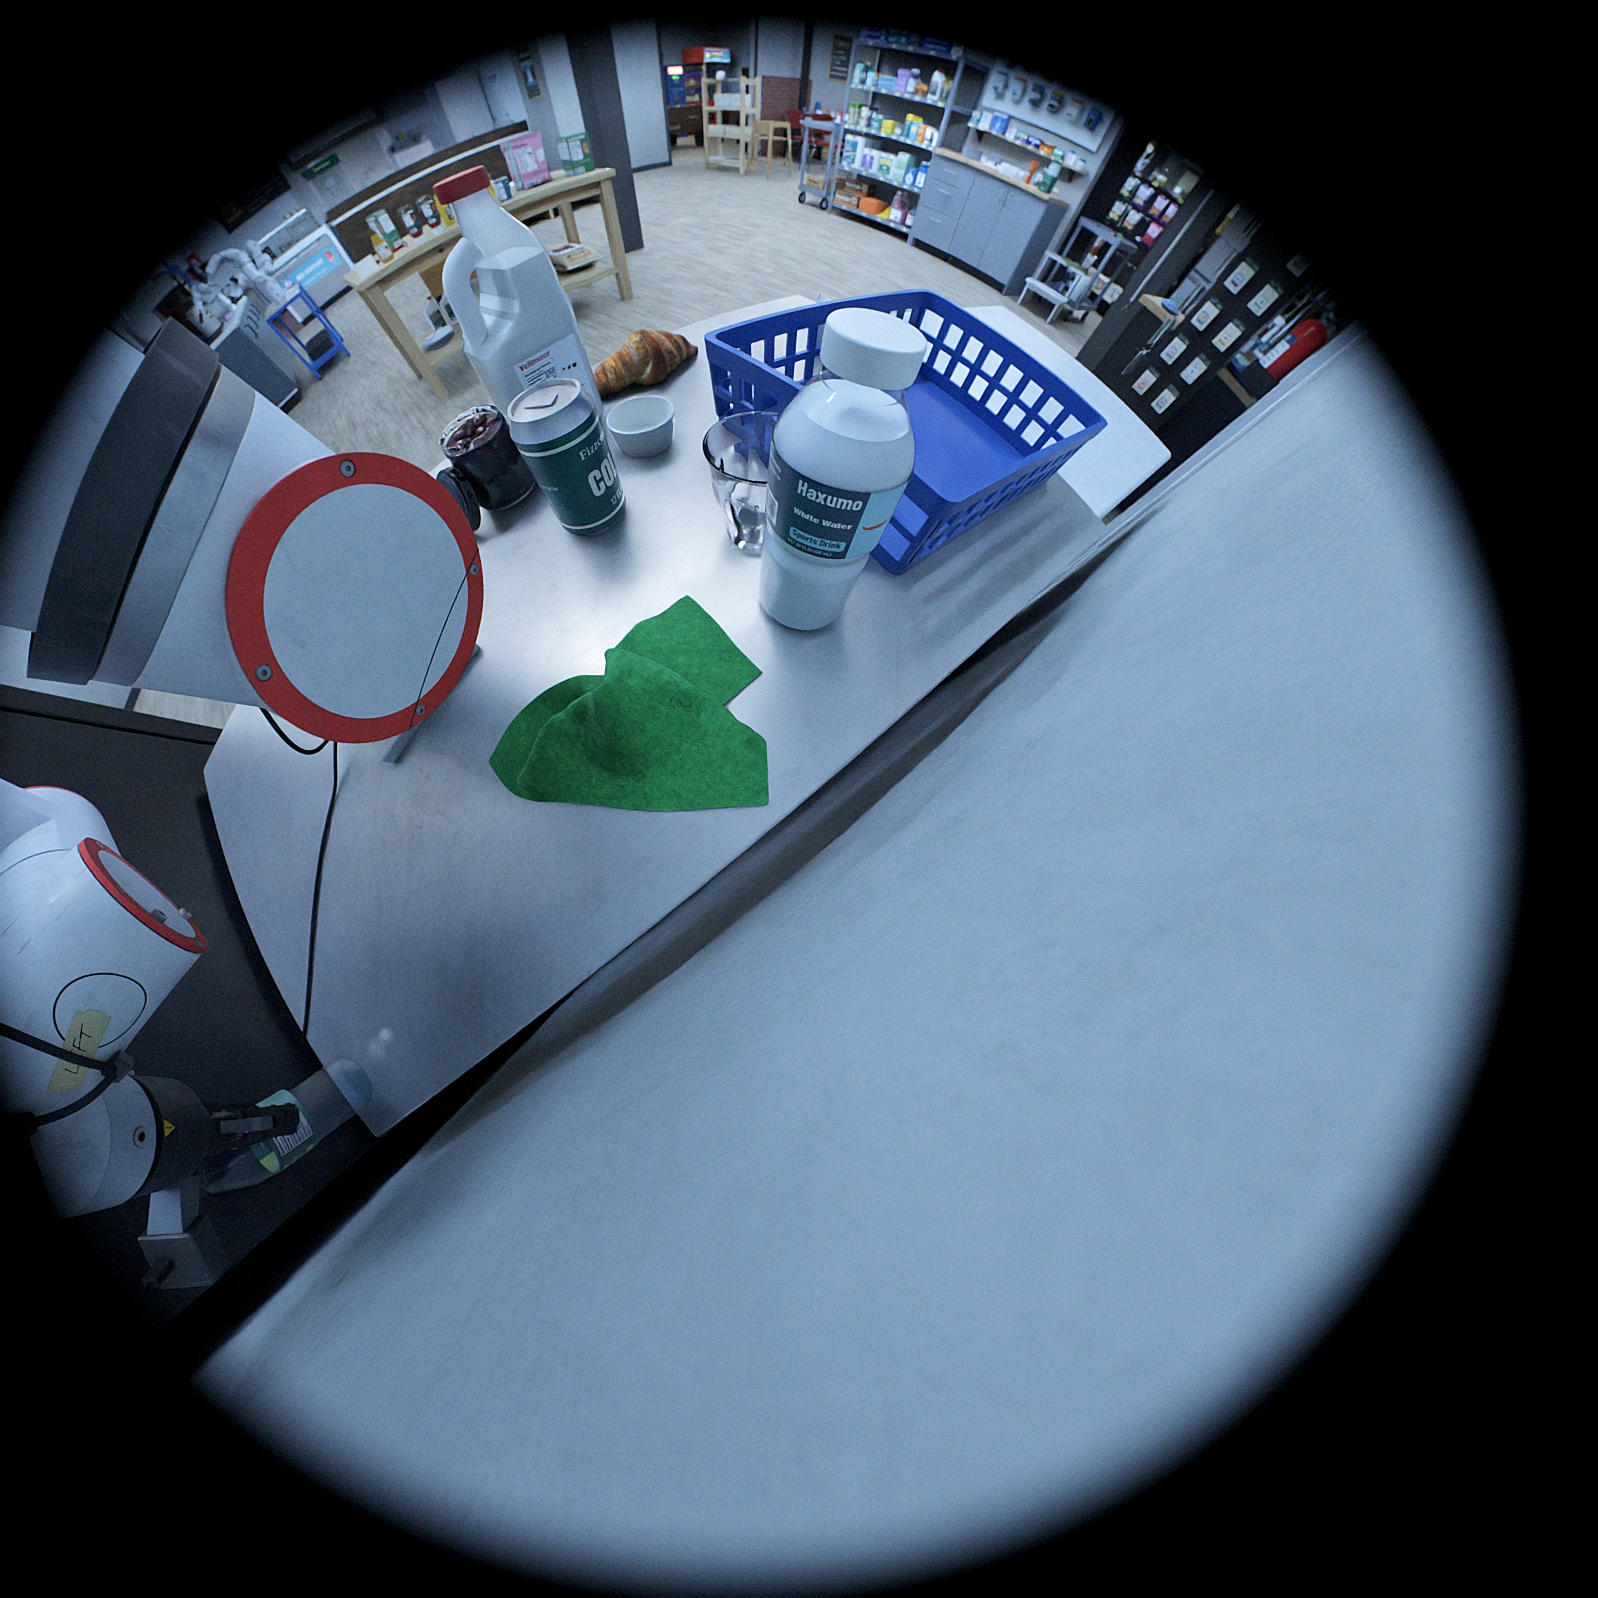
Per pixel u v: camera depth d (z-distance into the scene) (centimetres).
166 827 20.7
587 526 25.6
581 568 27.6
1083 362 116.0
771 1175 6.9
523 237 139.8
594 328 127.7
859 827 32.1
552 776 25.9
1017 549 27.9
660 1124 11.9
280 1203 13.1
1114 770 9.7
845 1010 11.4
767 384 19.2
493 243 102.6
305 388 131.3
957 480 27.7
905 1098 6.7
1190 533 18.0
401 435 124.8
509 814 26.8
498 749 26.4
